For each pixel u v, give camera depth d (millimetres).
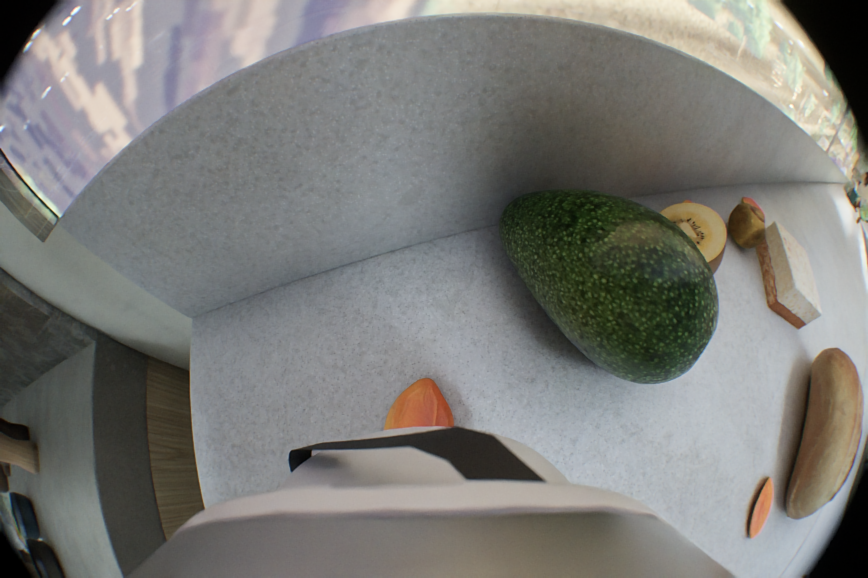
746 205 126
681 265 68
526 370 134
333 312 157
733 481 83
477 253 163
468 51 74
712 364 117
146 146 64
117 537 101
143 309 184
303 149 95
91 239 78
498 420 126
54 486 99
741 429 95
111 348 194
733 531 66
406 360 142
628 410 118
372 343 147
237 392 143
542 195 119
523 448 58
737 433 95
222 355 153
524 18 62
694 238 115
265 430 133
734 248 146
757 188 172
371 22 61
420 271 162
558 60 78
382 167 113
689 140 119
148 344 233
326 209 126
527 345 139
